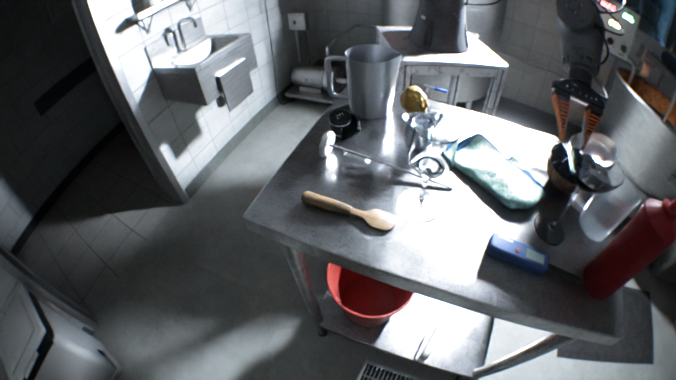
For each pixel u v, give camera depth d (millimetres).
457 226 462
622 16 714
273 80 2187
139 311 1243
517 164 536
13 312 588
